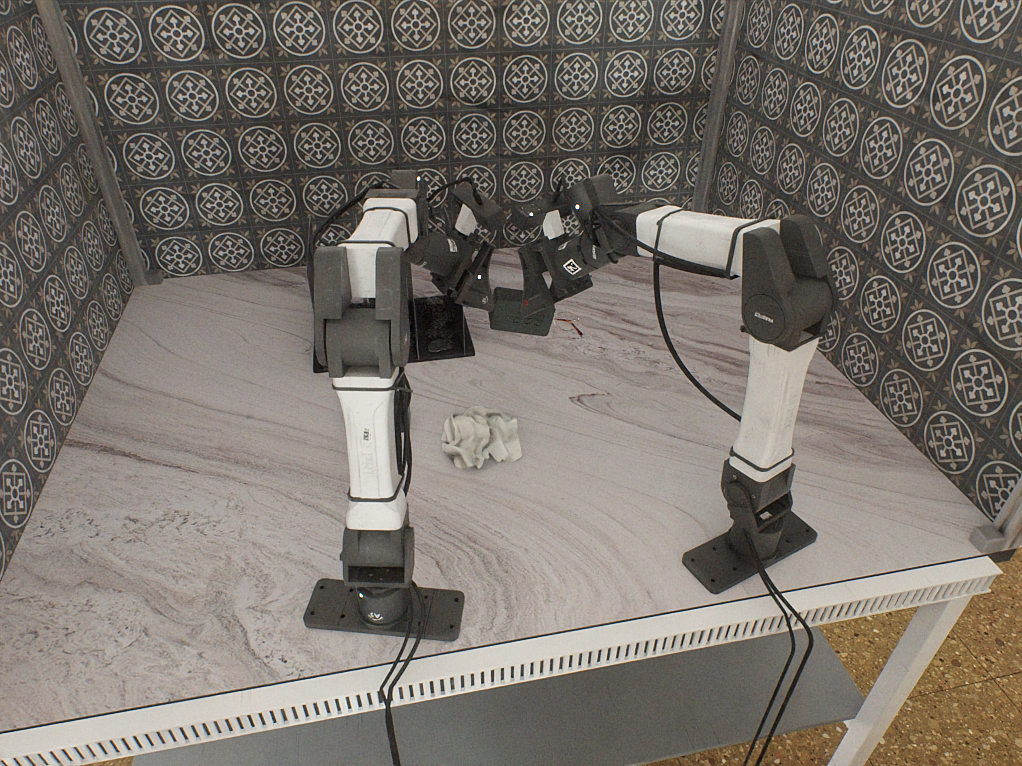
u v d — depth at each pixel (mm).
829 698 1365
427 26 1440
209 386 1302
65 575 955
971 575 958
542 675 883
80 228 1346
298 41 1409
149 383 1309
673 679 1397
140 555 983
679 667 1418
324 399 1270
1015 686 1628
